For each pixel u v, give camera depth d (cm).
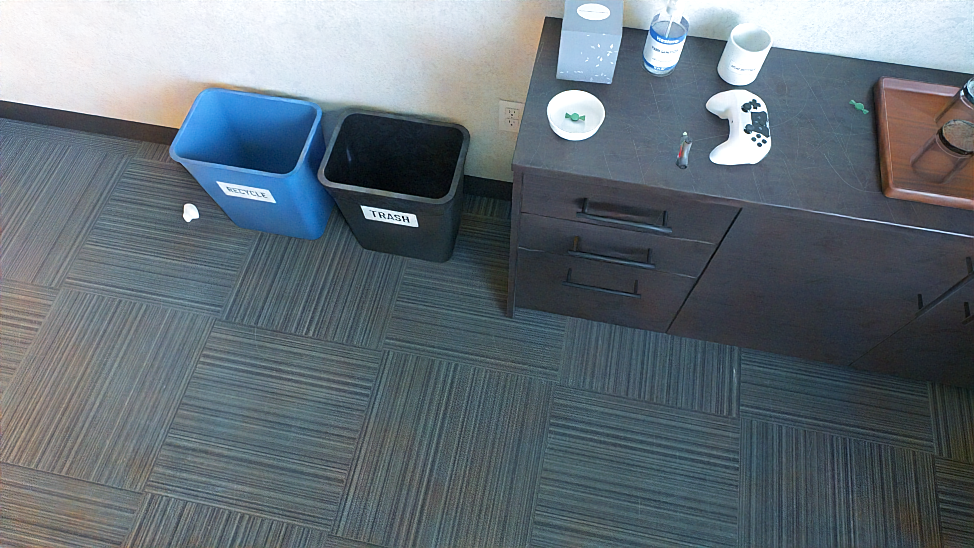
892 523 165.0
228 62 179.2
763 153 121.5
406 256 200.6
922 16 126.8
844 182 123.1
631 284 159.6
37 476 172.3
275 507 168.1
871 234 124.0
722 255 140.5
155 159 219.4
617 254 148.7
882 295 141.6
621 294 155.4
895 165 123.9
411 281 197.6
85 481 171.6
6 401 181.6
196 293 196.4
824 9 129.6
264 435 176.7
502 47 154.9
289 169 207.0
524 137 128.7
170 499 169.3
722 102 127.3
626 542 163.6
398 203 169.1
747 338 172.6
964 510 166.3
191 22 168.5
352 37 161.8
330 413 179.3
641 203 130.0
